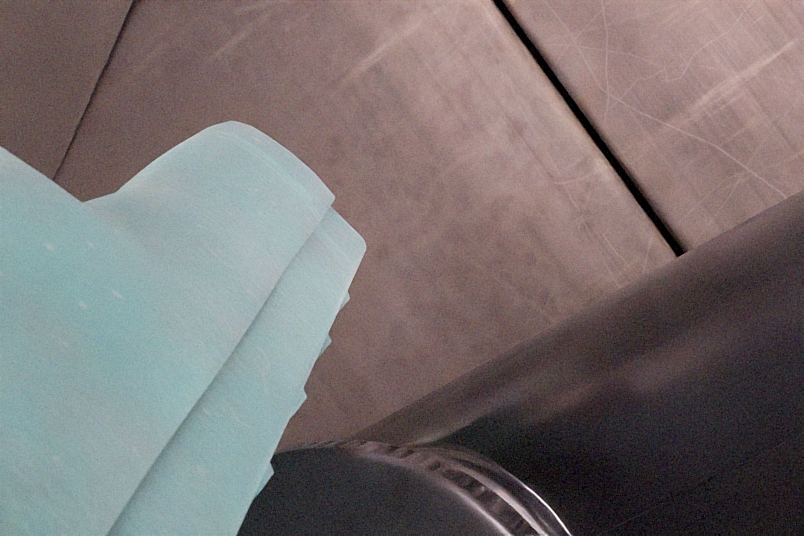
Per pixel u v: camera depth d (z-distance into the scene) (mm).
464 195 210
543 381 77
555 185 207
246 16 220
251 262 57
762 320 72
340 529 60
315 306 61
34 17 200
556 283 207
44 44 205
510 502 70
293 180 72
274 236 63
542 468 74
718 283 75
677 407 72
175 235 52
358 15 215
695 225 201
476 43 210
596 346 77
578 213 206
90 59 218
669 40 202
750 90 199
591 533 73
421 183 212
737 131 200
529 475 74
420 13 212
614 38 204
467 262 210
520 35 216
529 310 208
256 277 56
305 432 216
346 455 60
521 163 208
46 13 202
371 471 60
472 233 210
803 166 197
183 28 223
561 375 76
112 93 225
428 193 212
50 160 221
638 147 203
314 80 217
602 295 205
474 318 210
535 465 74
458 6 211
